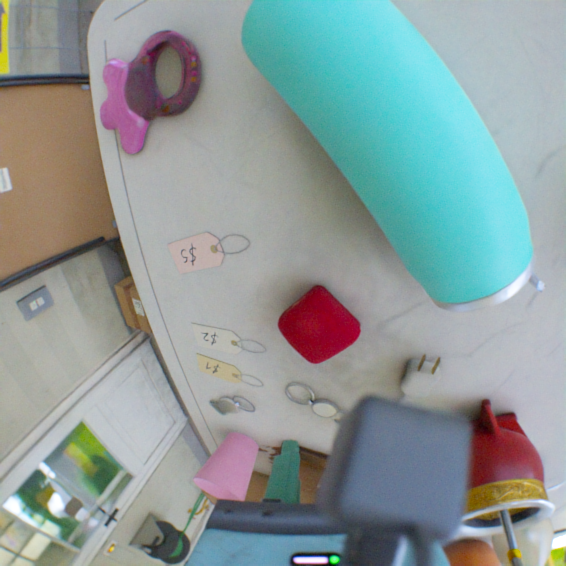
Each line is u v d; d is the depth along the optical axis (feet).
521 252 0.308
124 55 0.531
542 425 0.657
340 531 0.263
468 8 0.293
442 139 0.268
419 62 0.243
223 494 1.087
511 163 0.411
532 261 0.328
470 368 0.657
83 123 2.982
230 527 0.277
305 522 0.286
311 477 1.064
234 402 1.053
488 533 0.471
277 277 0.720
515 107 0.357
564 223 0.412
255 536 0.260
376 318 0.682
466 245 0.315
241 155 0.591
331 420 0.945
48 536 2.460
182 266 0.807
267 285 0.743
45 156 2.637
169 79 0.541
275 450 1.198
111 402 4.326
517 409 0.664
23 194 2.499
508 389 0.644
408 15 0.342
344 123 0.311
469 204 0.290
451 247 0.327
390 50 0.239
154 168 0.678
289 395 0.935
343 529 0.266
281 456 0.507
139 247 0.839
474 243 0.309
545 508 0.354
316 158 0.545
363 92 0.271
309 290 0.686
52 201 2.893
